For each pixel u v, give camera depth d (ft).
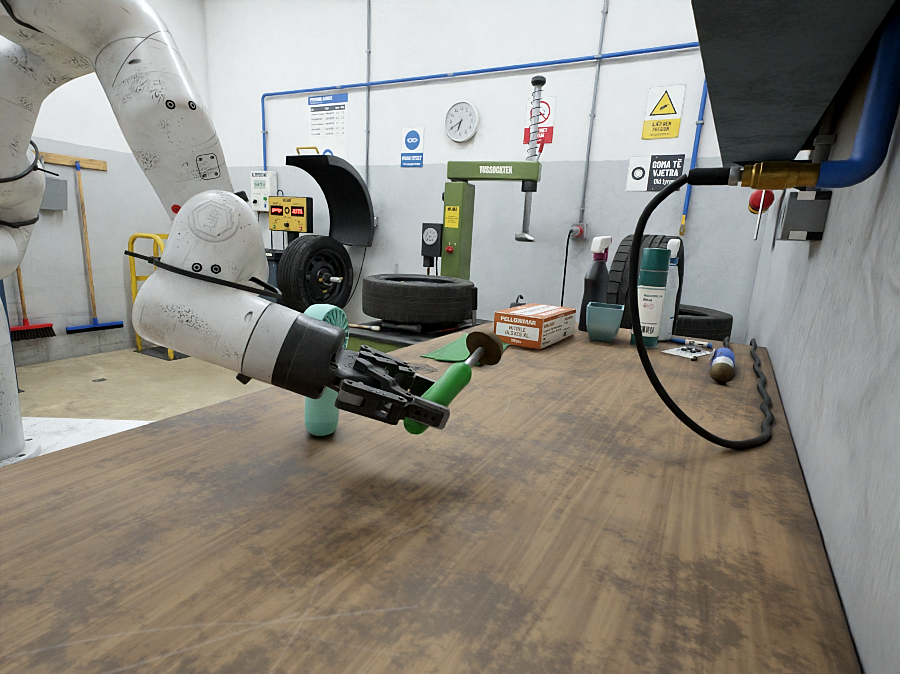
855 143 1.543
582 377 3.023
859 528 1.198
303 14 13.105
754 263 9.108
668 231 9.703
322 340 1.517
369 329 8.604
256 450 1.820
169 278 1.447
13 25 1.722
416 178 12.248
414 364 3.096
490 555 1.299
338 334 1.557
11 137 1.930
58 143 12.278
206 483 1.578
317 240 11.832
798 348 2.585
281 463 1.732
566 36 10.049
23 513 1.386
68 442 2.382
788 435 2.272
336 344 1.530
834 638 1.103
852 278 1.701
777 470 1.906
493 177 9.334
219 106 15.172
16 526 1.329
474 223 11.681
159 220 14.571
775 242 5.671
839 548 1.327
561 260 10.814
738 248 9.189
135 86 1.592
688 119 9.251
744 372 3.371
